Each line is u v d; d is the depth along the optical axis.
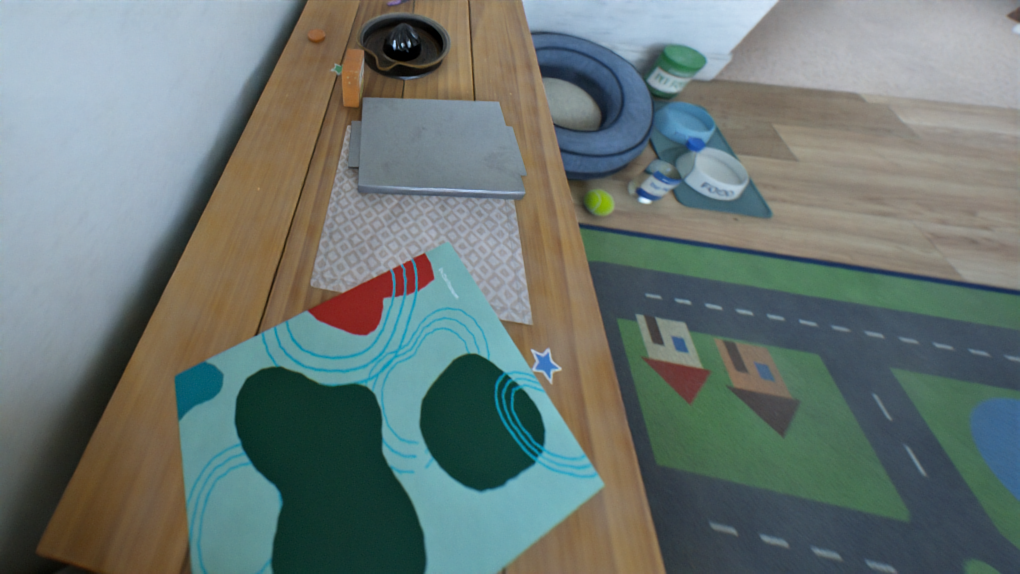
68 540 0.268
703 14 1.143
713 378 0.716
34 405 0.307
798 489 0.613
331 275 0.391
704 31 1.182
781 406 0.686
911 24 1.503
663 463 0.636
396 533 0.268
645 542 0.263
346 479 0.287
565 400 0.318
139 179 0.400
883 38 1.443
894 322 0.776
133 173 0.390
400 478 0.287
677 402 0.692
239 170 0.485
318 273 0.393
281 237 0.422
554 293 0.377
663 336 0.765
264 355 0.343
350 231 0.424
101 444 0.303
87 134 0.326
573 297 0.374
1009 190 0.987
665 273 0.850
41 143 0.285
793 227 0.926
